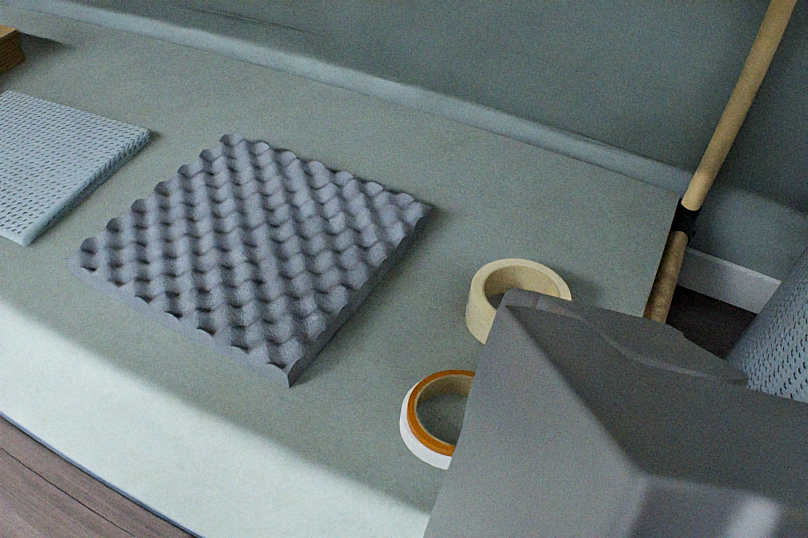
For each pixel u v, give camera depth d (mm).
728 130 793
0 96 990
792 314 993
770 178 870
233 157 871
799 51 731
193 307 673
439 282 762
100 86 1020
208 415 614
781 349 975
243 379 647
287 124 967
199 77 1052
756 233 940
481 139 975
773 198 888
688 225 894
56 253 748
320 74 1093
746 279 991
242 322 675
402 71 1021
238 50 1130
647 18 797
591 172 938
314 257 737
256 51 1115
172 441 590
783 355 966
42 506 706
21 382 615
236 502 553
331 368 666
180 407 617
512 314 50
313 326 669
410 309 730
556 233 838
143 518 716
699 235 990
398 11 947
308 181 832
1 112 956
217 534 529
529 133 1001
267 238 753
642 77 858
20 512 695
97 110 969
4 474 728
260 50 1110
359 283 720
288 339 649
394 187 879
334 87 1052
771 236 931
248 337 656
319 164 854
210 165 843
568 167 942
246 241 752
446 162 927
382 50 1008
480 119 1022
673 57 818
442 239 814
